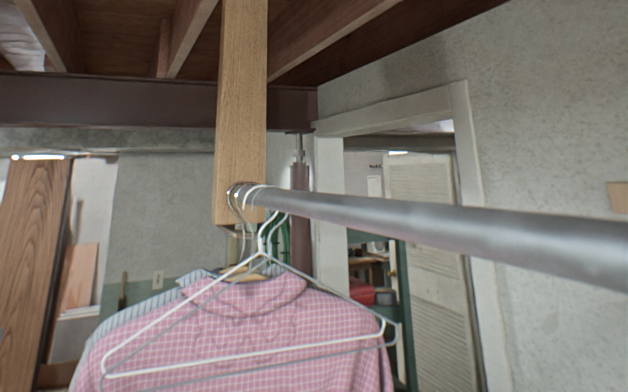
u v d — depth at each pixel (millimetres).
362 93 1680
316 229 1896
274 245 2253
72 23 1697
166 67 1794
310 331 685
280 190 580
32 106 1706
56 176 3134
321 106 2022
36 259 2944
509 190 995
